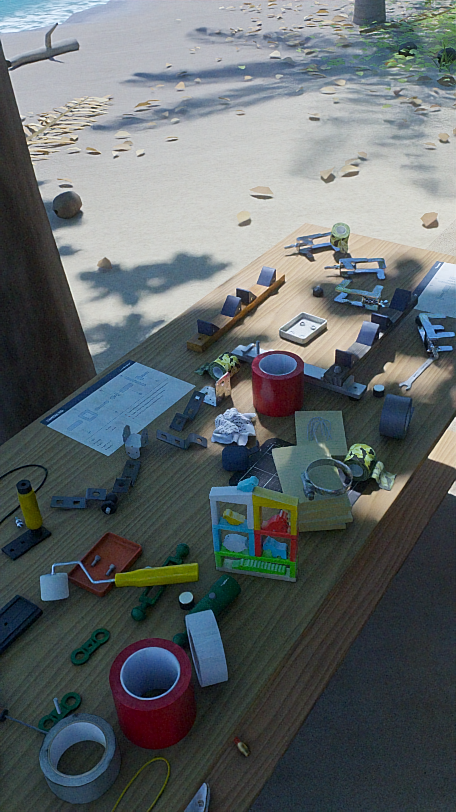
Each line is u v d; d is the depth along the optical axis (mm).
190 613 1187
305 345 1860
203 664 1060
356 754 1843
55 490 1479
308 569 1293
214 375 1746
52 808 986
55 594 1227
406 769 1808
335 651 1827
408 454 1520
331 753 1848
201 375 1775
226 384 1675
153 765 1028
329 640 1853
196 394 1659
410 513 2186
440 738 1866
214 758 1033
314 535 1355
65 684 1134
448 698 1952
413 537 2111
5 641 1185
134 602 1252
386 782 1785
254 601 1243
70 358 2474
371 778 1794
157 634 1199
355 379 1736
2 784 1014
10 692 1126
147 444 1566
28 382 2367
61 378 2451
